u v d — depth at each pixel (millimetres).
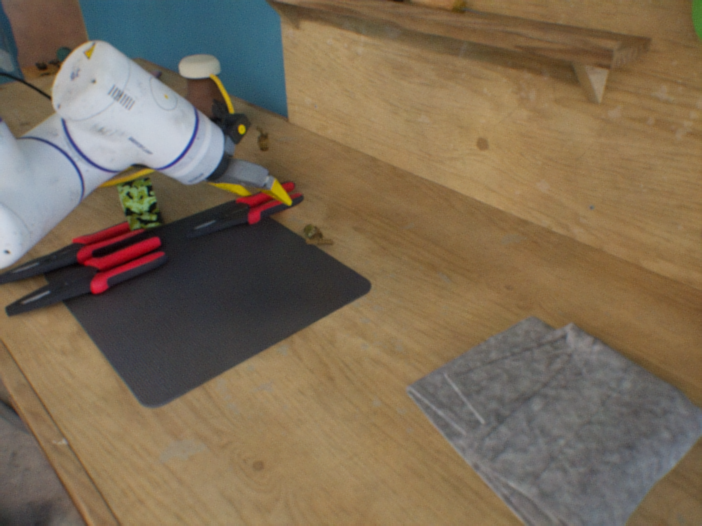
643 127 718
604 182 783
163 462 544
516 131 853
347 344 674
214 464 541
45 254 846
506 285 764
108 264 790
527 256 820
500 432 527
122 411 596
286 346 673
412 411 589
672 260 757
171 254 833
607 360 597
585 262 805
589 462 497
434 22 776
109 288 767
